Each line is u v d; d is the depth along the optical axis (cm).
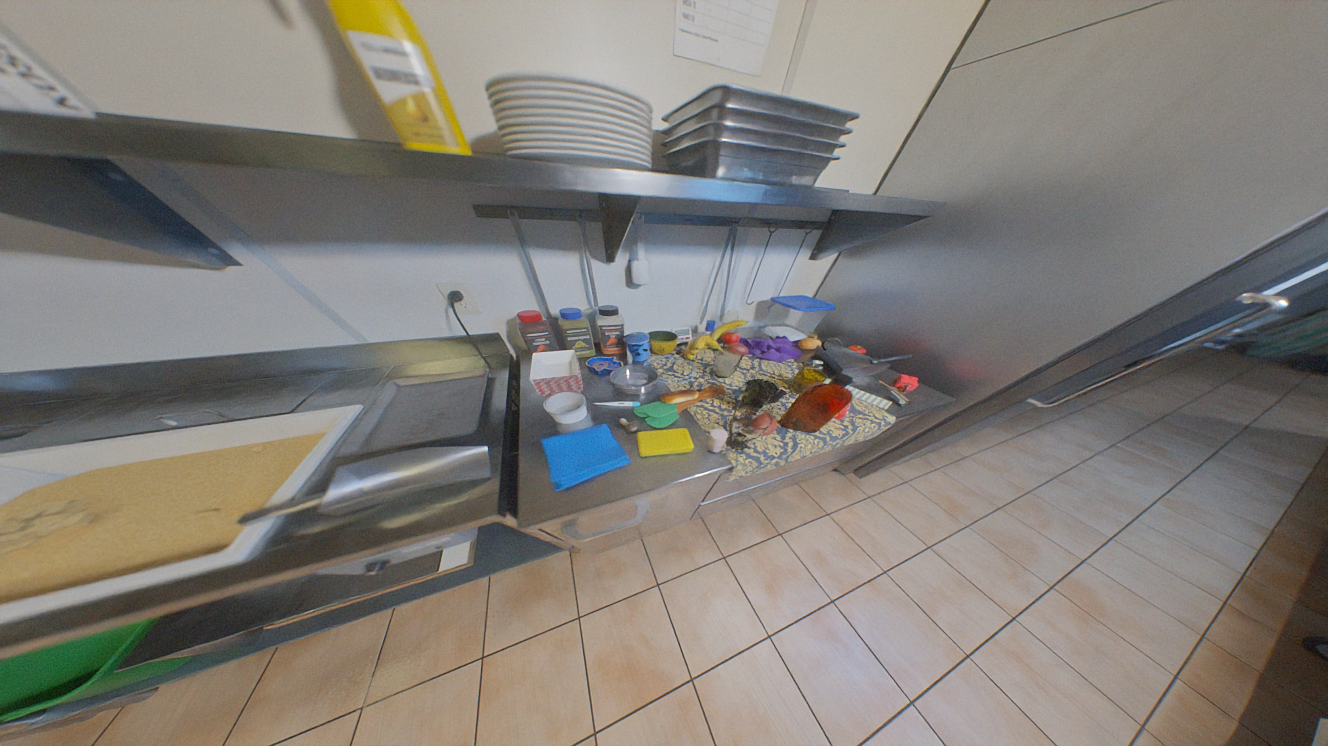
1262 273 43.5
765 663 82.6
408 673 77.6
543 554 90.7
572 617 89.9
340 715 70.9
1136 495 142.4
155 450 52.9
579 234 69.0
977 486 142.8
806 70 57.9
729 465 52.2
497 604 91.9
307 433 61.1
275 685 74.7
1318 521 133.7
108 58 34.9
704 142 45.3
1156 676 83.9
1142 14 44.9
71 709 59.9
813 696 77.3
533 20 42.6
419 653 81.2
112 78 35.9
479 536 94.7
